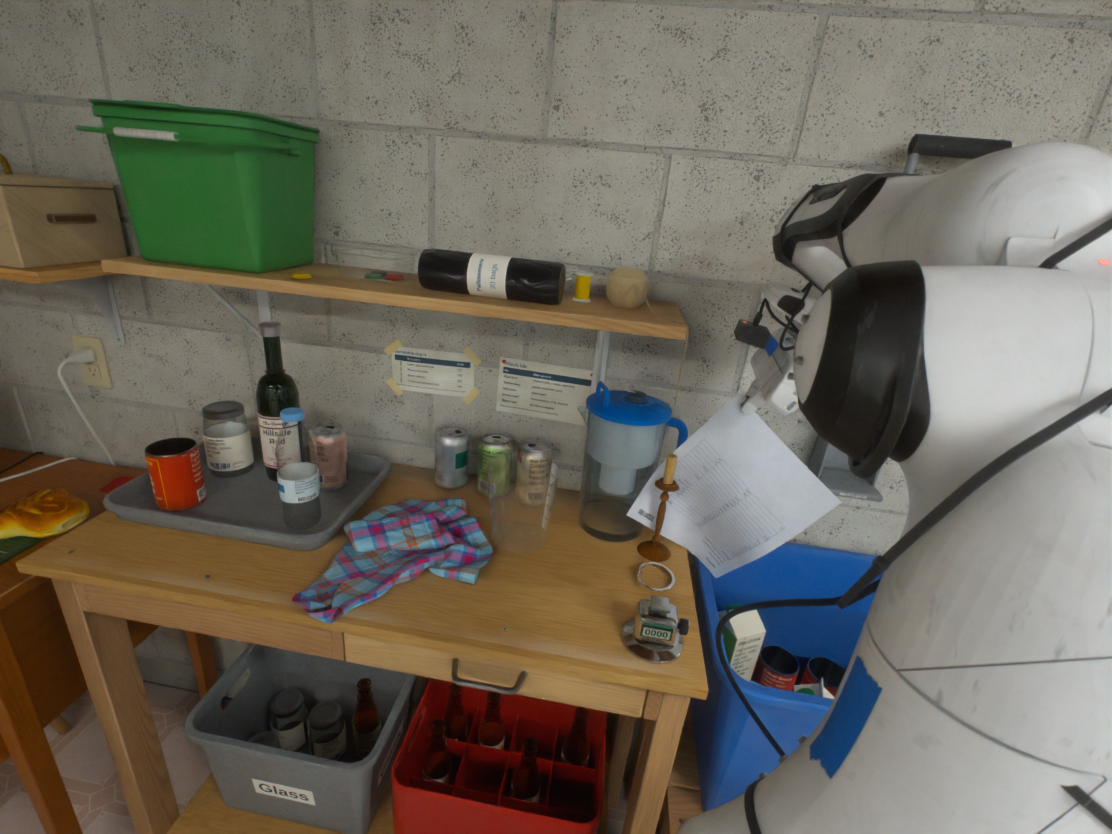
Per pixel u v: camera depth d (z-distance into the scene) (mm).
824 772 280
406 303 798
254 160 780
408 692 1156
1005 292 249
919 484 259
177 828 1111
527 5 823
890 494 1028
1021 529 202
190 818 1130
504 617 765
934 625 226
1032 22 748
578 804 1220
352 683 1295
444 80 877
